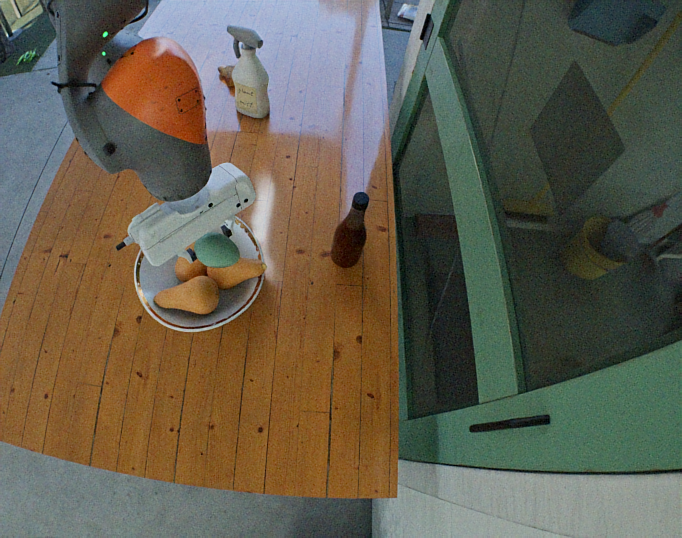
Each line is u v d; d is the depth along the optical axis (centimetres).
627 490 23.2
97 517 113.2
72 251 74.0
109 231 76.9
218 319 65.6
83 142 36.1
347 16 122.2
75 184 81.3
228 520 120.2
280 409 65.6
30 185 170.7
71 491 115.6
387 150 93.9
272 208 83.1
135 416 61.9
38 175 173.8
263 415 64.8
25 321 66.2
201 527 117.8
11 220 160.8
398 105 110.6
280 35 112.8
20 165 175.7
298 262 78.2
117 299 70.8
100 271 72.8
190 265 67.5
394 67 235.1
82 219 77.5
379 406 67.5
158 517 117.2
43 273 71.0
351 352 71.3
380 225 84.0
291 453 62.5
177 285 72.1
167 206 52.2
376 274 78.8
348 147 93.0
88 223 77.2
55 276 71.1
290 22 117.0
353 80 105.1
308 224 82.3
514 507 39.1
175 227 53.4
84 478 118.8
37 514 108.8
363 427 65.6
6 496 108.9
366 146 93.8
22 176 172.7
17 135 185.0
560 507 31.0
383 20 263.4
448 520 64.8
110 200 80.2
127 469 57.7
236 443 62.2
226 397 65.5
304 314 73.6
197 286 63.4
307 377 68.5
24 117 191.7
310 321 73.1
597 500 26.3
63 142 184.7
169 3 119.7
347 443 64.1
